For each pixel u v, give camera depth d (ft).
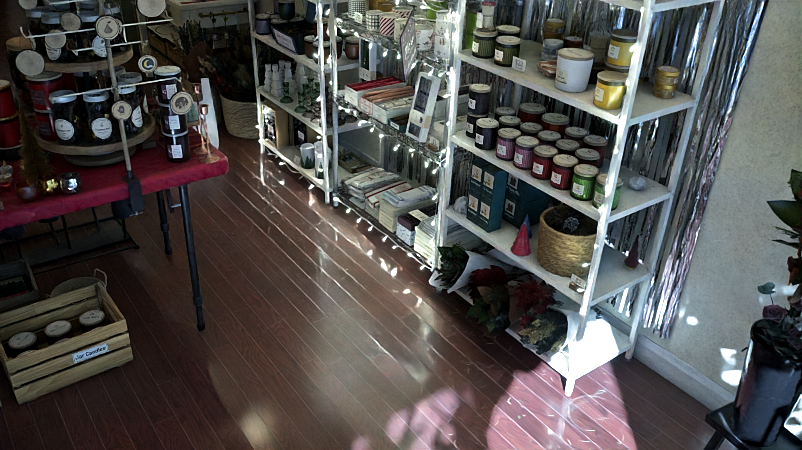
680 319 8.431
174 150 7.993
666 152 7.911
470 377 8.703
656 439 7.934
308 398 8.296
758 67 6.859
